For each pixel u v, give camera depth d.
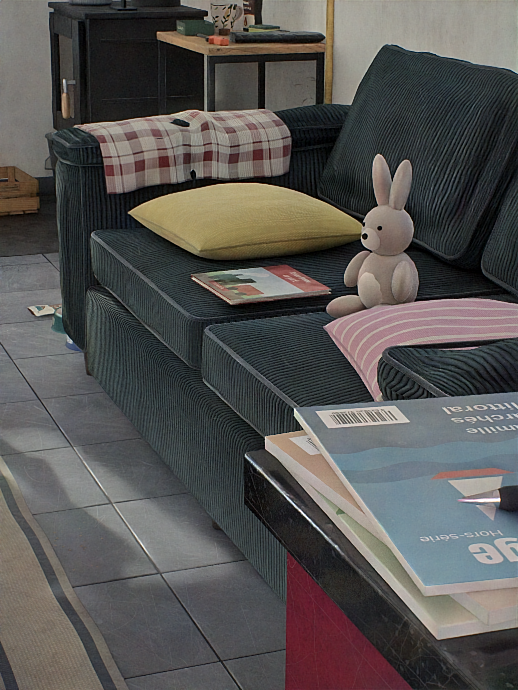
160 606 2.496
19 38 5.702
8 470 3.062
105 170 3.362
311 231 3.023
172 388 2.823
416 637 0.558
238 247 2.954
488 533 0.597
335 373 2.339
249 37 4.442
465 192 2.911
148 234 3.293
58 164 3.507
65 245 3.490
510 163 2.844
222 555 2.691
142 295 2.990
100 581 2.585
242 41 4.443
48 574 2.596
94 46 4.828
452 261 2.916
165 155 3.403
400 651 0.573
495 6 3.552
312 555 0.653
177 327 2.772
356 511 0.634
